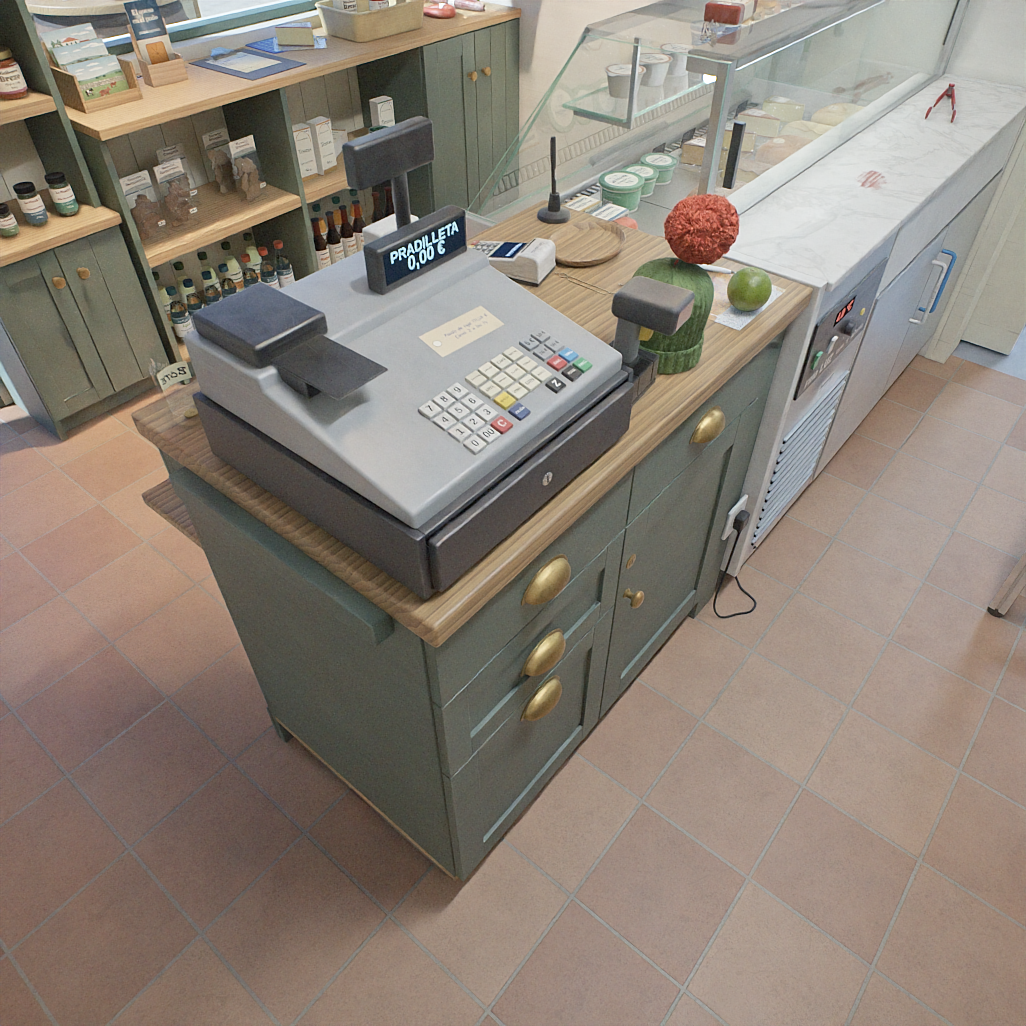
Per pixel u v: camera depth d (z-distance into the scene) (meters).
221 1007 1.377
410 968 1.421
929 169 1.805
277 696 1.544
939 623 1.982
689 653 1.918
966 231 2.331
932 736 1.754
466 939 1.455
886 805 1.639
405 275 1.009
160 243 2.493
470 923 1.475
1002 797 1.651
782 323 1.351
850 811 1.630
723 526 1.734
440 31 2.875
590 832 1.600
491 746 1.207
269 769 1.701
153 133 2.619
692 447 1.316
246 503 1.026
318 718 1.429
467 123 3.198
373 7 2.789
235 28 2.755
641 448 1.097
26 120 2.302
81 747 1.739
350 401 0.887
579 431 0.962
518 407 0.920
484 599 0.922
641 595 1.370
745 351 1.264
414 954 1.437
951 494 2.327
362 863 1.556
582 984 1.402
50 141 2.274
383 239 0.978
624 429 1.069
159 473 2.403
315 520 0.957
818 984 1.400
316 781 1.681
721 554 1.908
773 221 1.604
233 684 1.856
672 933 1.462
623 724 1.778
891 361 2.324
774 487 1.870
